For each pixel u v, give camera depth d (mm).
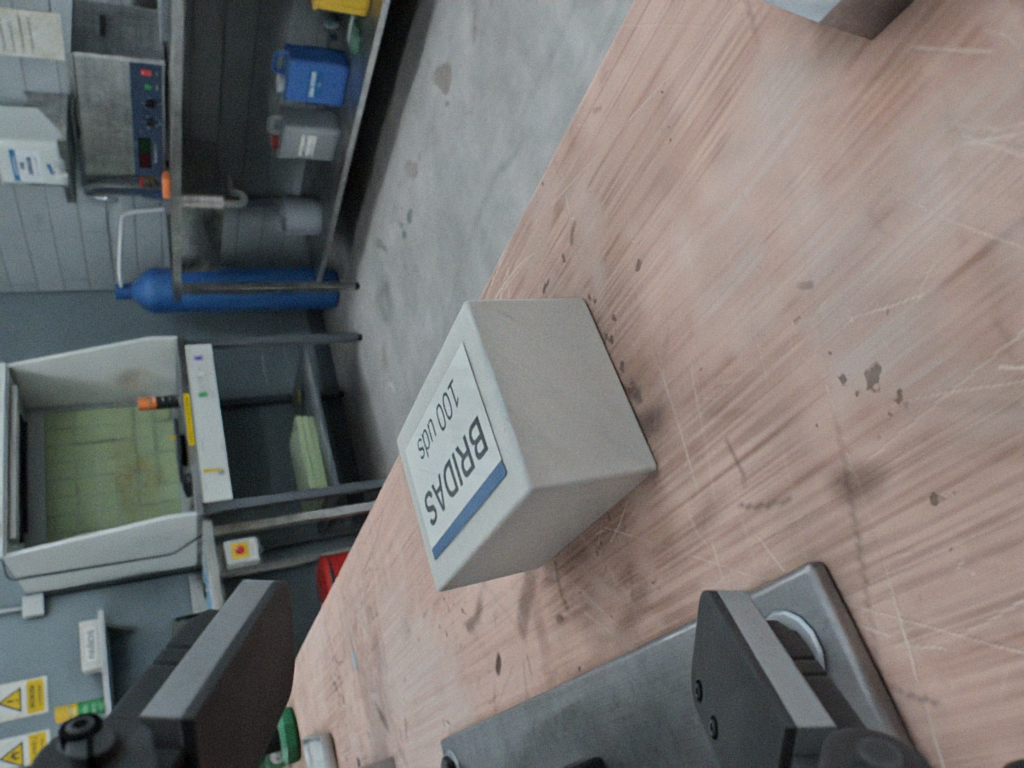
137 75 2320
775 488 155
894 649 131
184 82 2897
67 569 2812
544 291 237
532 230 241
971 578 117
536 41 1891
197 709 79
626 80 189
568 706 232
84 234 3465
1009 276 108
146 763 68
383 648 452
